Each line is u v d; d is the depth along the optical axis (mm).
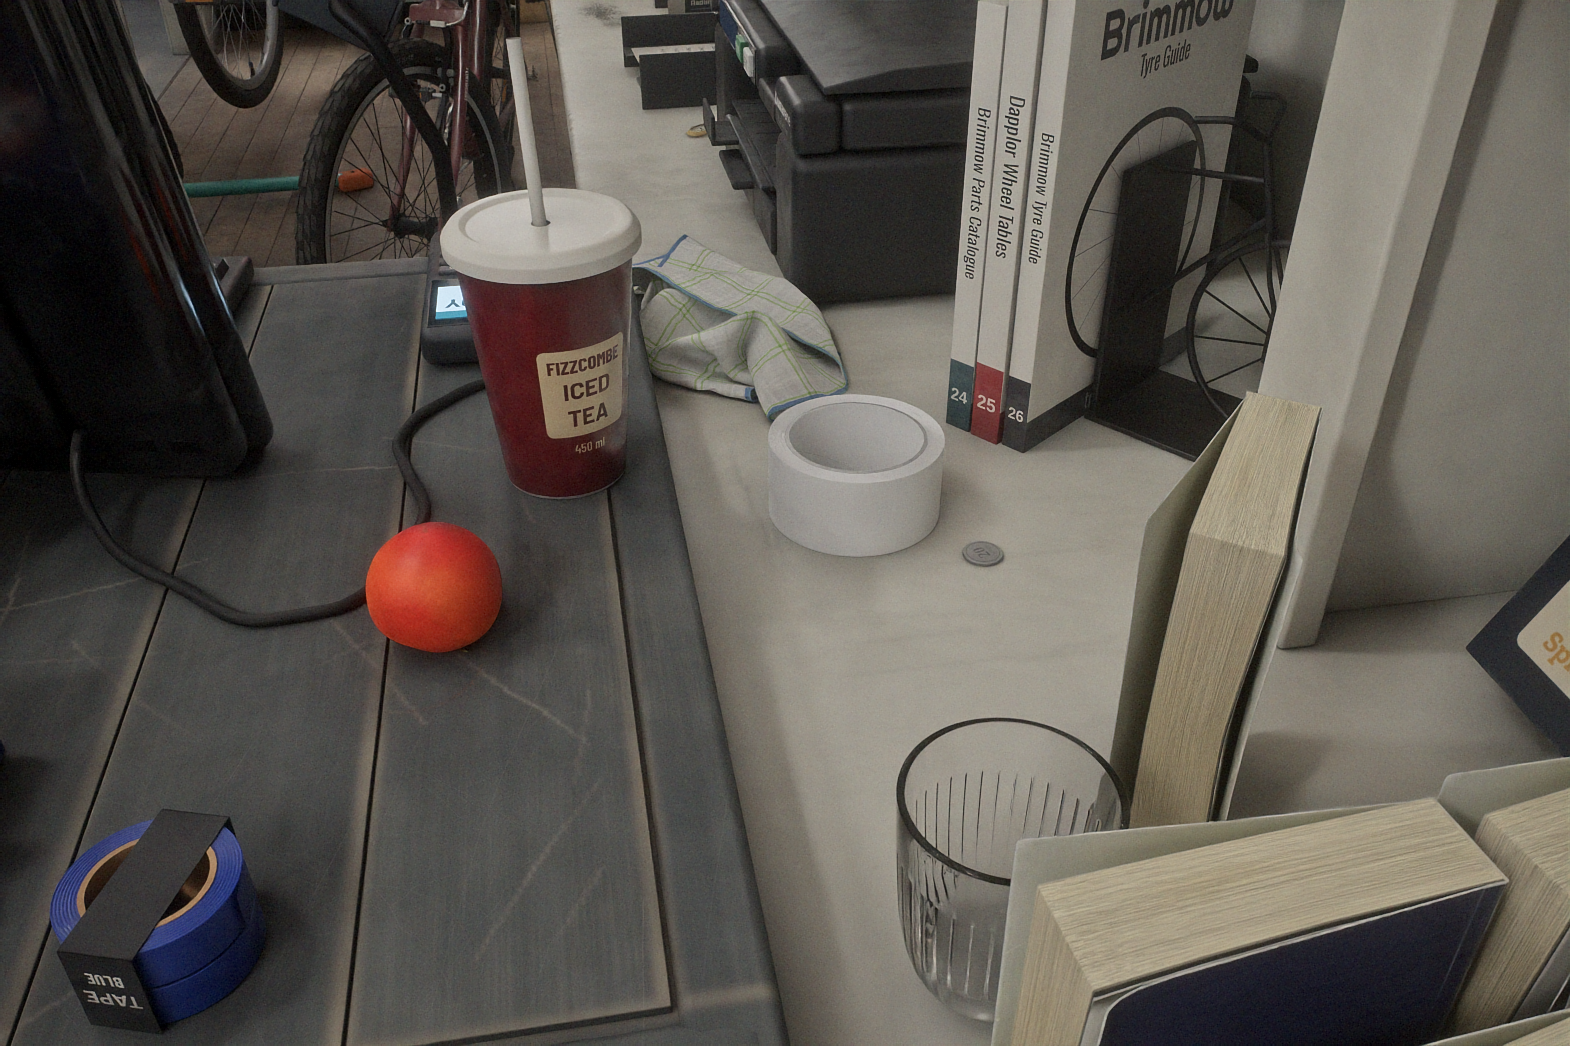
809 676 651
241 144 3892
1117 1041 300
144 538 638
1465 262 588
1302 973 310
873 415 784
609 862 470
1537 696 581
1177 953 299
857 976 505
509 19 3058
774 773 595
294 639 573
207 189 3357
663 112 1424
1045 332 789
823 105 917
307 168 2136
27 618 586
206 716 532
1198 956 298
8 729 526
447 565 542
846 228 967
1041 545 745
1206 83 815
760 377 875
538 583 608
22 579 610
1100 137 748
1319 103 1058
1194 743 483
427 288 821
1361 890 314
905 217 971
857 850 558
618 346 634
